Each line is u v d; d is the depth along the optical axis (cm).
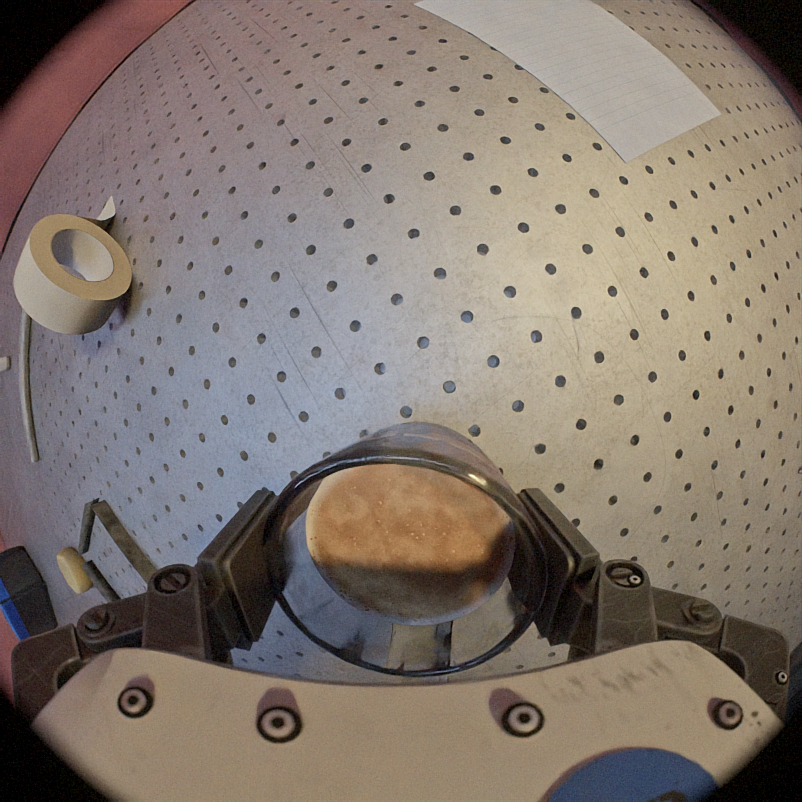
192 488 18.5
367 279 15.4
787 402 12.1
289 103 14.5
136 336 17.9
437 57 12.9
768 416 12.6
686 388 13.6
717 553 14.1
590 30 10.6
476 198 14.1
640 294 13.5
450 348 15.2
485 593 9.3
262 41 13.9
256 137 15.1
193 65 14.8
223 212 16.0
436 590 9.5
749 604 13.8
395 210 14.7
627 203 12.9
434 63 13.0
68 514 23.0
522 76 12.5
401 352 15.6
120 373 18.6
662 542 14.8
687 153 11.4
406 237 14.8
